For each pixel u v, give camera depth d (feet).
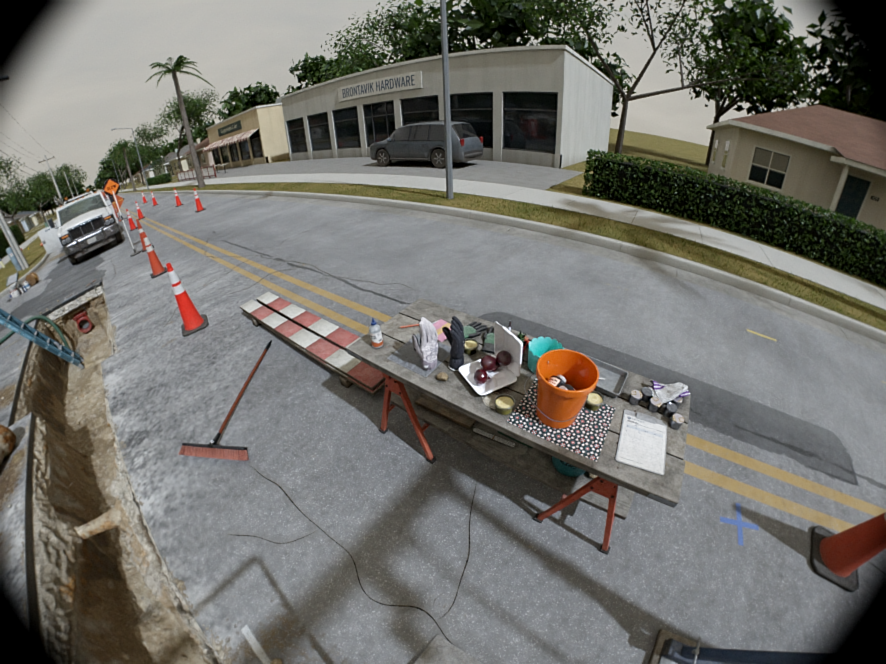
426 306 7.458
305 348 9.789
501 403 4.881
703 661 2.797
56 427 10.217
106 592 5.319
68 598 3.983
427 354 5.540
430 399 7.207
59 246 25.991
